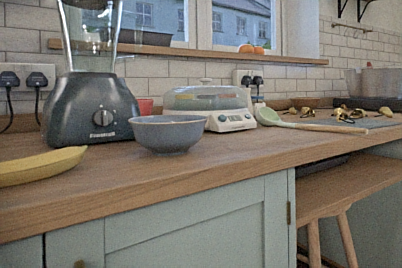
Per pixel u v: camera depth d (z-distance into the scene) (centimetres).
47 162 37.7
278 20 173.6
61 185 35.5
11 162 35.6
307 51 165.4
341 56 172.2
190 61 110.8
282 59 136.5
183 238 43.2
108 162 46.1
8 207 29.1
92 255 35.0
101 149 55.8
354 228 119.3
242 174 46.8
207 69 115.4
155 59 102.4
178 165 43.9
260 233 52.6
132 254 38.6
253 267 51.5
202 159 47.4
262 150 53.5
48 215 30.7
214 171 43.5
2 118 75.3
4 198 31.5
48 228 30.7
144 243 39.6
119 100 62.6
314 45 161.5
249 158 47.9
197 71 112.7
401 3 221.1
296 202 67.1
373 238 113.0
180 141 48.0
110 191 34.5
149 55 101.1
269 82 136.1
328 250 129.3
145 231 39.0
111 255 37.0
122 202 35.4
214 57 113.7
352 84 136.8
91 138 58.2
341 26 172.3
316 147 58.4
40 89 78.8
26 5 80.0
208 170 42.8
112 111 61.3
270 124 84.0
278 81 139.8
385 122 89.1
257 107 112.3
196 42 139.8
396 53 215.7
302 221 59.5
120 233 37.0
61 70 85.0
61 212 31.5
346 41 175.4
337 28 169.8
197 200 43.9
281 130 76.9
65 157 39.9
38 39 81.6
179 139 47.8
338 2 169.3
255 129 79.2
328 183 79.7
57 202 31.2
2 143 62.9
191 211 43.2
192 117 58.5
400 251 105.2
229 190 47.5
